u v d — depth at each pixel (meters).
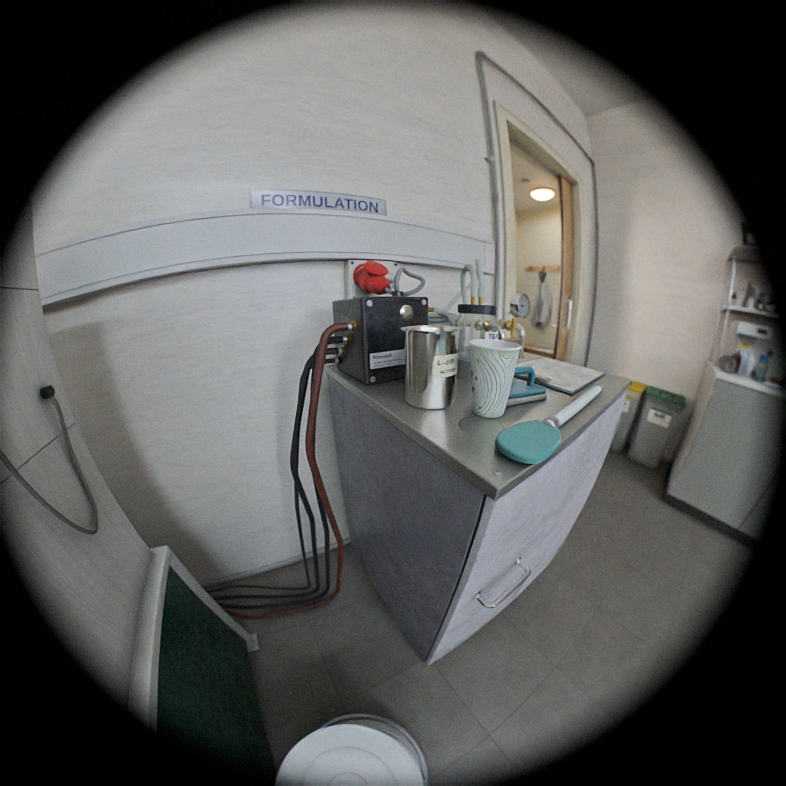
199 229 0.462
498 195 0.863
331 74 0.441
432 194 0.768
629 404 1.397
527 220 3.072
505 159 0.841
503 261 1.040
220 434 0.694
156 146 0.335
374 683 0.515
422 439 0.326
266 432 0.769
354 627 0.711
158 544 0.657
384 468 0.475
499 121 0.747
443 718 0.394
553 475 0.314
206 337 0.597
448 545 0.322
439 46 0.500
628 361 1.557
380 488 0.518
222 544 0.794
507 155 0.839
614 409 0.463
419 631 0.505
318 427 0.856
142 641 0.204
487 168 0.832
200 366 0.610
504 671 0.501
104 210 0.333
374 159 0.631
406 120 0.612
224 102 0.363
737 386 0.558
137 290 0.458
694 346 1.038
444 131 0.686
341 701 0.455
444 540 0.330
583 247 1.401
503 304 1.114
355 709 0.433
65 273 0.308
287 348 0.724
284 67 0.375
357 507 0.735
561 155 1.016
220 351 0.628
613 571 0.727
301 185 0.572
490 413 0.357
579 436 0.332
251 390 0.707
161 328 0.524
